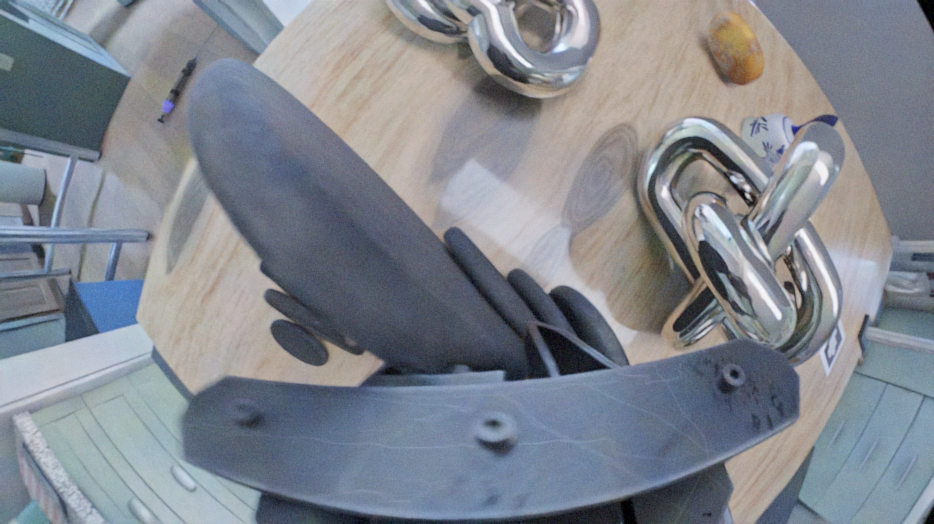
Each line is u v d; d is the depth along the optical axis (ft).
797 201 0.344
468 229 0.904
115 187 3.497
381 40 0.870
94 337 1.656
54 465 0.705
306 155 0.171
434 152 0.893
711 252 0.445
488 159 0.890
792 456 0.934
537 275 0.907
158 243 0.936
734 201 0.590
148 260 3.549
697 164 0.867
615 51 0.849
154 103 3.377
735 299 0.405
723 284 0.425
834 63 0.613
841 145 0.261
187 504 1.419
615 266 0.899
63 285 3.719
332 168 0.219
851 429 1.665
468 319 0.222
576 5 0.636
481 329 0.236
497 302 0.491
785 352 0.468
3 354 1.778
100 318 2.059
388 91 0.883
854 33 0.437
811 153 0.299
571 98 0.869
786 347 0.468
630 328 0.910
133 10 3.215
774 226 0.400
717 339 0.904
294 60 0.879
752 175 0.509
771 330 0.360
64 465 0.782
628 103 0.863
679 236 0.732
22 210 3.482
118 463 1.168
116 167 3.473
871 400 1.563
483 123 0.883
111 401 1.517
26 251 3.105
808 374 0.899
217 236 0.926
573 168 0.885
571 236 0.898
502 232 0.902
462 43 0.809
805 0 0.525
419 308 0.166
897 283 1.456
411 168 0.897
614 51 0.850
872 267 0.836
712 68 0.831
